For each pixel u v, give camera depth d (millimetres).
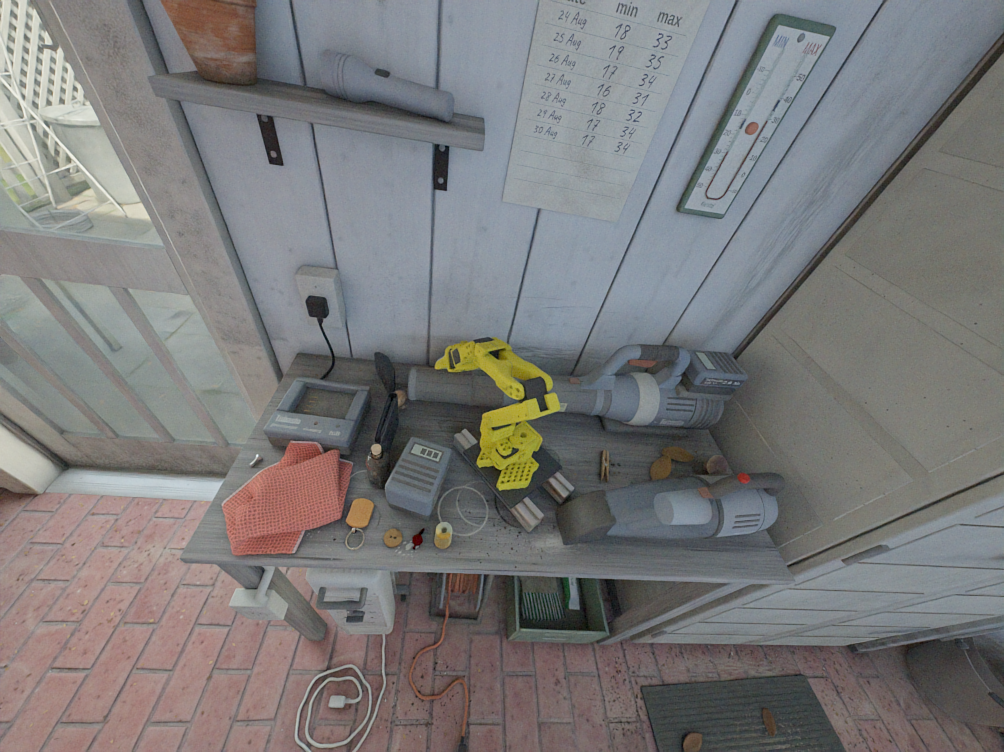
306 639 1071
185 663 995
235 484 578
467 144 425
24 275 771
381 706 991
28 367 989
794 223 616
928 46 456
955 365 460
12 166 637
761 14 435
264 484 533
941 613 855
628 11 430
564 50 454
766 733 1065
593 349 819
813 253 656
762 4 429
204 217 578
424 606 1176
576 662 1127
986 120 453
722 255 659
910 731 1126
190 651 1015
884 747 1087
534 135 519
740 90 476
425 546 552
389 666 1054
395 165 548
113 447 1242
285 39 447
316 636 1020
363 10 429
